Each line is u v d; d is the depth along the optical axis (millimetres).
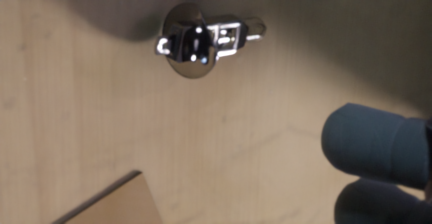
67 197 424
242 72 443
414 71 491
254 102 452
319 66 462
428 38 488
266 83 452
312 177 484
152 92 425
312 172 483
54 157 414
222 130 449
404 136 227
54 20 393
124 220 440
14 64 391
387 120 231
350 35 465
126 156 430
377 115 233
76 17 397
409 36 482
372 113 234
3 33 385
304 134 472
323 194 491
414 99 498
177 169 445
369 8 464
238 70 442
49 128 408
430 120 226
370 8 464
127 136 427
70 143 415
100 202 430
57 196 421
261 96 453
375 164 231
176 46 402
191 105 437
